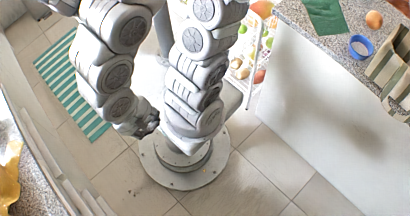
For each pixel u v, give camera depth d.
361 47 0.905
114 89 0.436
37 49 2.165
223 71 0.702
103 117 0.468
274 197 1.600
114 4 0.368
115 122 0.522
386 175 1.121
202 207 1.590
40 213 0.748
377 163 1.129
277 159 1.706
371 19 0.926
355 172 1.322
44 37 2.222
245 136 1.780
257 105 1.720
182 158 1.583
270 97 1.535
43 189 0.784
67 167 1.298
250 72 1.988
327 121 1.257
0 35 1.867
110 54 0.393
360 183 1.344
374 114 0.974
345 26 0.965
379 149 1.065
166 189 1.643
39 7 2.210
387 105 0.802
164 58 0.983
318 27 0.972
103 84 0.412
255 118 1.832
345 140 1.232
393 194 1.152
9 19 2.293
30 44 2.198
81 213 0.955
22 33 2.268
